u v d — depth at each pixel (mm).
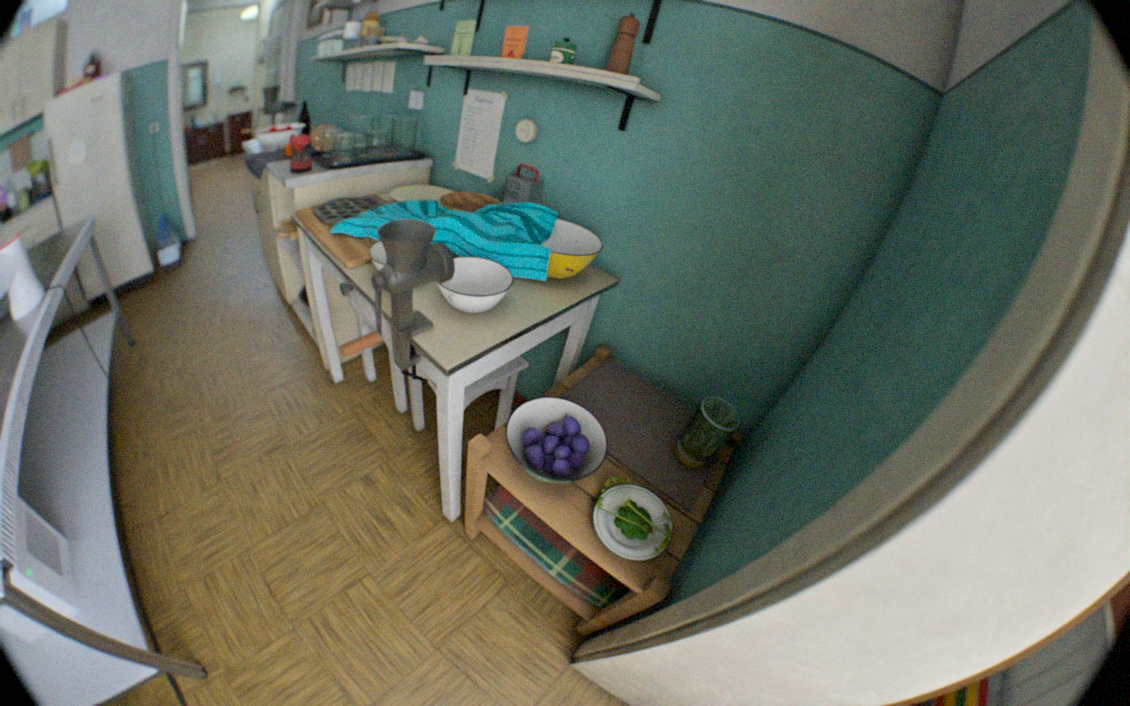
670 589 602
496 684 689
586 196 957
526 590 933
